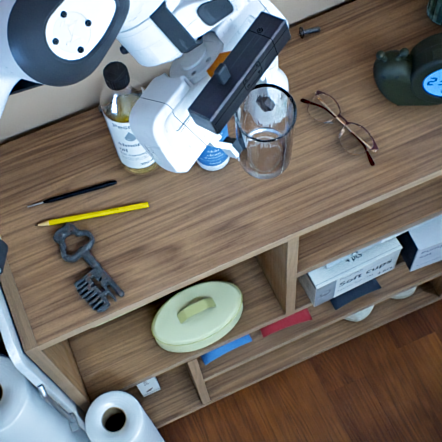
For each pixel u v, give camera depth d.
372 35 1.278
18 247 1.163
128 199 1.184
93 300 1.110
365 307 1.648
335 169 1.181
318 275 1.384
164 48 0.753
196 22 0.744
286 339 1.622
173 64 0.830
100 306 1.116
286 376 1.863
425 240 1.395
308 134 1.210
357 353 1.875
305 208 1.158
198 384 1.605
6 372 1.174
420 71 1.136
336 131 1.208
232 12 0.741
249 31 0.774
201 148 0.821
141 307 1.487
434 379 1.839
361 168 1.179
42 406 1.228
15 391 1.161
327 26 1.292
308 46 1.278
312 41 1.281
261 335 1.629
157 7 0.729
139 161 1.158
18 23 0.663
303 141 1.205
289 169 1.187
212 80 0.761
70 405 1.326
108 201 1.185
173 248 1.145
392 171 1.173
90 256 1.137
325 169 1.182
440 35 1.130
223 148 0.848
